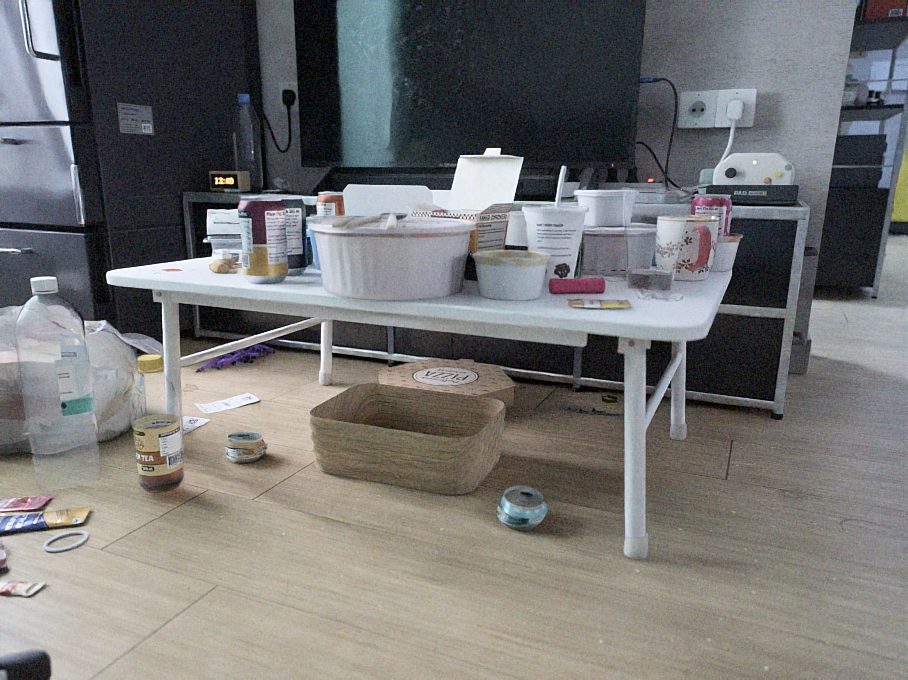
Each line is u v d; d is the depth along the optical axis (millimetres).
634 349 812
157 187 1839
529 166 1757
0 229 1779
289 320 1849
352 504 1019
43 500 1017
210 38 1955
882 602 803
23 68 1621
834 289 3026
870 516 1004
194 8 1893
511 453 1211
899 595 817
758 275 1355
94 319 1714
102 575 839
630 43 1599
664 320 768
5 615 765
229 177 1928
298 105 2105
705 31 1652
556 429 1328
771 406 1395
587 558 882
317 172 2174
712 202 1145
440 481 1045
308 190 1922
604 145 1671
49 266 1736
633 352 813
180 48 1863
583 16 1628
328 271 902
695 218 1025
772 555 896
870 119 3140
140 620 756
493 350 1623
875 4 2640
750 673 685
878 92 2801
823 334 2159
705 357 1429
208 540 918
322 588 813
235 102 2067
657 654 709
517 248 1168
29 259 1760
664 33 1688
